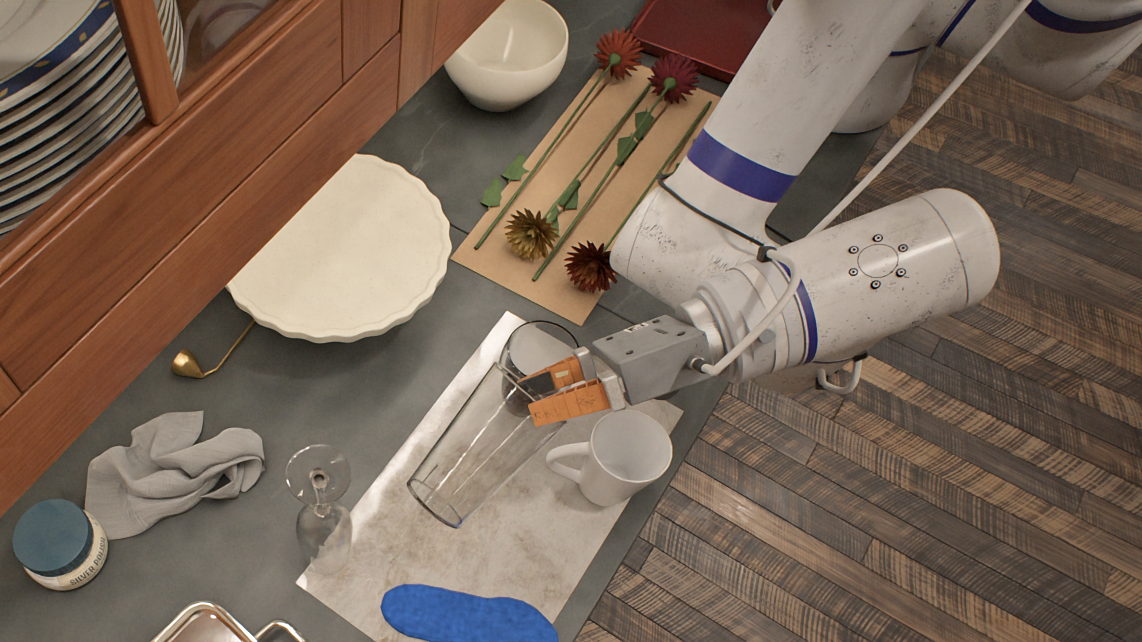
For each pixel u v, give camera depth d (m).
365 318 0.852
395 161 1.107
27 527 0.809
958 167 2.294
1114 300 2.081
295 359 0.967
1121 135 2.331
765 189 0.685
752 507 1.848
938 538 1.807
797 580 1.770
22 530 0.808
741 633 1.721
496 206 1.065
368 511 0.877
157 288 0.378
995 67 0.960
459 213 1.063
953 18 0.940
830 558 1.791
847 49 0.608
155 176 0.332
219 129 0.350
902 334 2.049
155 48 0.294
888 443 1.913
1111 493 1.847
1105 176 2.265
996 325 2.055
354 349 0.971
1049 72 0.917
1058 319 2.059
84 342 0.354
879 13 0.591
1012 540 1.802
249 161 0.384
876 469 1.884
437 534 0.864
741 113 0.665
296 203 0.446
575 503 0.877
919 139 2.345
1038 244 2.166
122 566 0.856
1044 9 0.838
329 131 0.432
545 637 0.796
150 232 0.350
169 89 0.312
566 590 0.834
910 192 2.257
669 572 1.784
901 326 0.600
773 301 0.594
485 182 1.087
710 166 0.693
